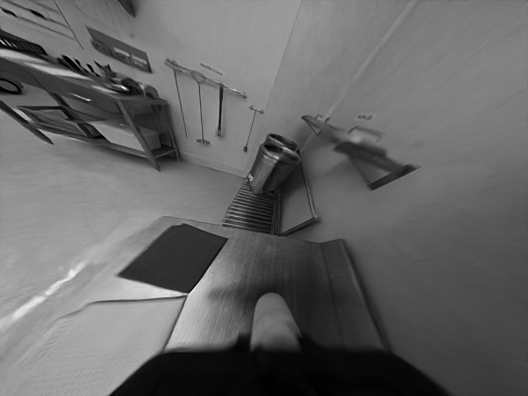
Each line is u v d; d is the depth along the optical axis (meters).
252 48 0.836
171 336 0.198
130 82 0.960
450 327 0.200
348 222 0.460
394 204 0.347
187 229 0.322
